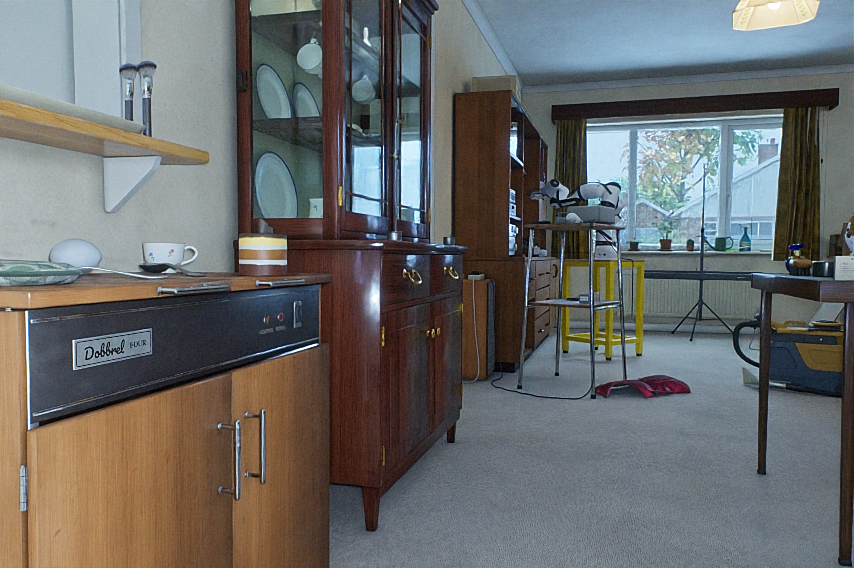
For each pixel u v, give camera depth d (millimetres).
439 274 2323
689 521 1900
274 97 2018
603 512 1959
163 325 905
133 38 1478
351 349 1780
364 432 1781
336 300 1785
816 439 2771
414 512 1948
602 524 1872
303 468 1275
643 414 3178
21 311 693
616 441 2710
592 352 3513
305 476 1284
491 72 5526
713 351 5322
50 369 729
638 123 6795
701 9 4800
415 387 2062
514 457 2484
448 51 4164
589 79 6675
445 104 4118
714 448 2625
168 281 937
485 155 4240
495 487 2162
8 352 693
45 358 722
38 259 1265
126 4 1457
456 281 2567
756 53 5832
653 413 3200
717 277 6055
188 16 1684
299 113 2168
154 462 865
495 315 4269
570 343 5751
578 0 4629
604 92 6777
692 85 6555
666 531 1829
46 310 722
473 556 1667
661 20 5019
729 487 2183
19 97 1050
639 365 4609
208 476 979
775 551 1715
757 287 2234
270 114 1973
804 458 2508
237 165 1869
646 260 6742
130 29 1469
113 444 795
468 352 4004
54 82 1454
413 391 2043
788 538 1795
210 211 1784
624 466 2389
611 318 4819
